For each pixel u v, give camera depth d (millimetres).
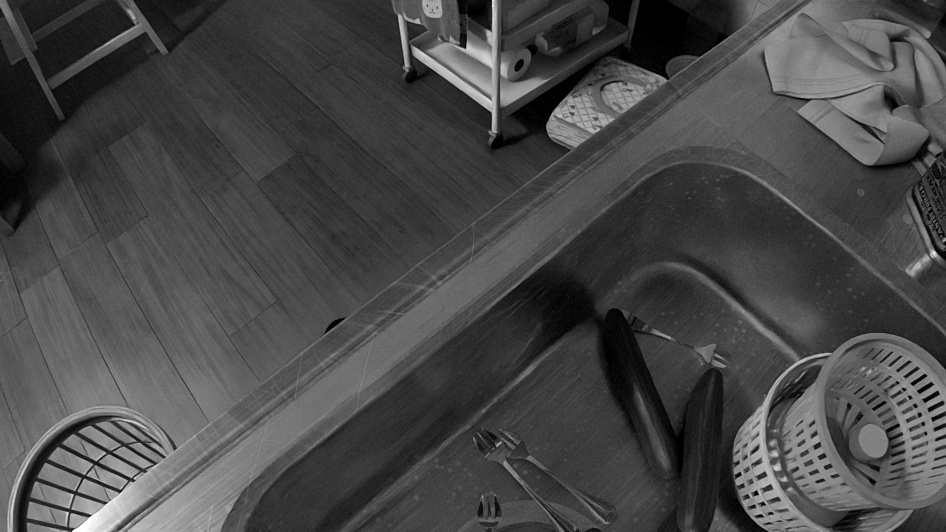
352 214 1551
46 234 1567
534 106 1733
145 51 1984
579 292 624
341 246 1501
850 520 492
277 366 1340
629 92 1577
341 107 1760
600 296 671
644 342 655
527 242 512
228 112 1777
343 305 1416
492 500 575
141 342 1378
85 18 2152
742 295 655
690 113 588
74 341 1384
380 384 453
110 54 1996
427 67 1839
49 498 1176
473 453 599
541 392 630
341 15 2010
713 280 678
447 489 581
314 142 1690
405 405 497
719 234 632
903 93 571
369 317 474
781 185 542
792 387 540
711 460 531
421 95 1772
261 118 1754
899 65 614
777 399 569
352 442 471
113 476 1207
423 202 1563
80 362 1353
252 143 1701
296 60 1890
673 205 616
